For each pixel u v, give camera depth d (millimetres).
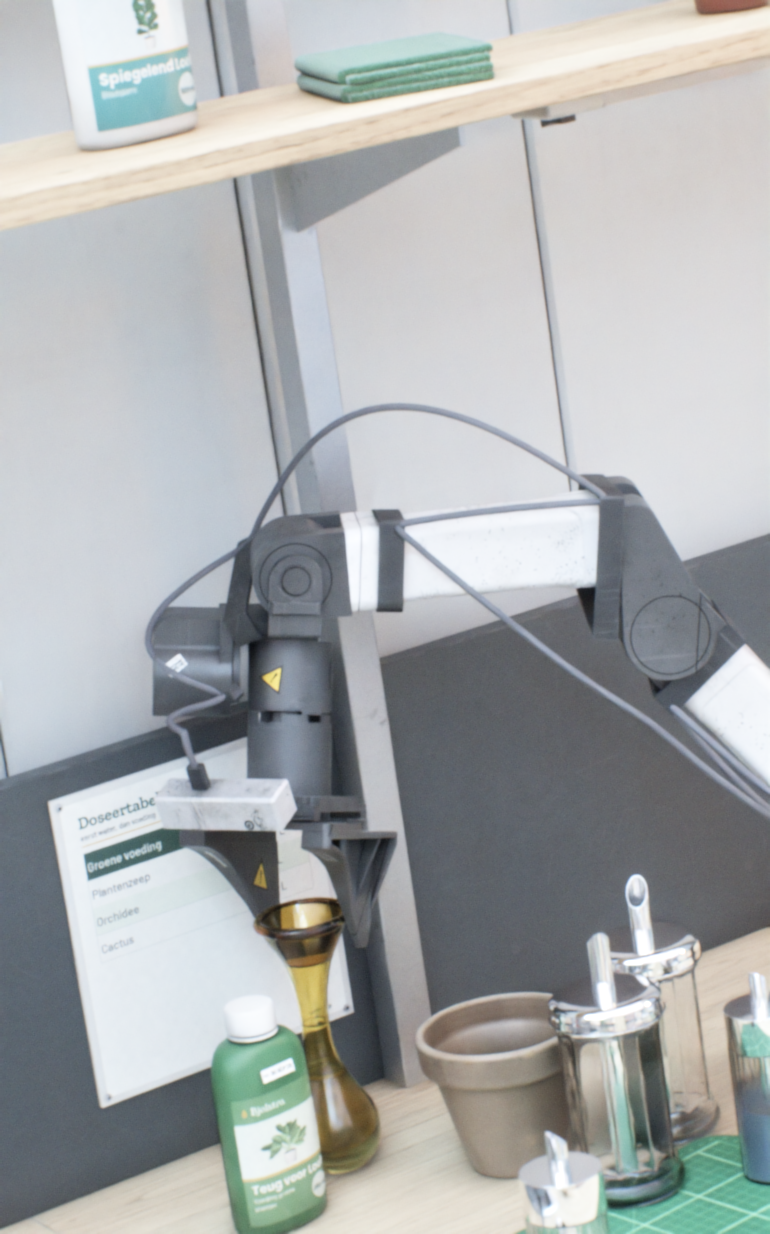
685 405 2739
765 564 2752
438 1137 2495
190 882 2491
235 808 2317
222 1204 2436
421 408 2323
